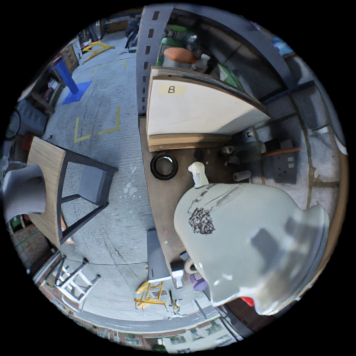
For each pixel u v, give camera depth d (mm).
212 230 131
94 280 709
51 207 190
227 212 131
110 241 1013
